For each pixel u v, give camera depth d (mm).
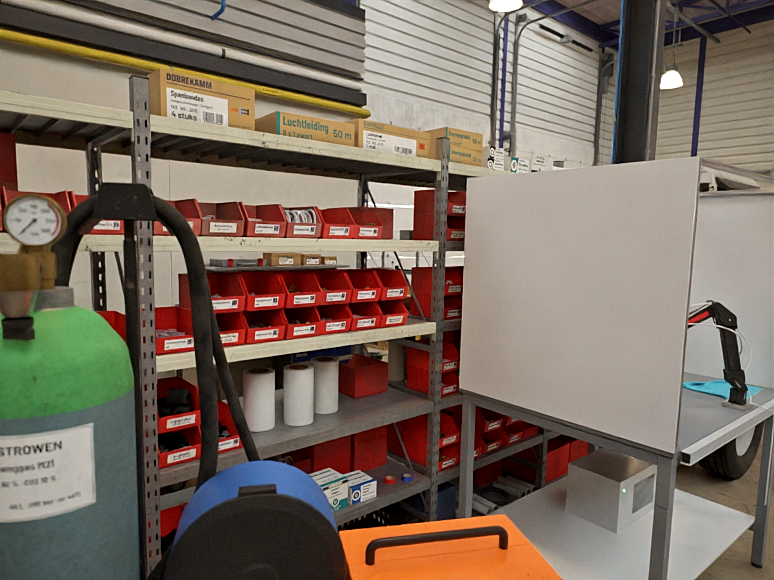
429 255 12458
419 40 11740
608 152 17478
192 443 1893
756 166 15074
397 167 2507
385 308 2492
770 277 2561
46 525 680
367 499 2349
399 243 2286
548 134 15189
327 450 2466
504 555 990
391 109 11290
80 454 697
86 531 712
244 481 897
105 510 733
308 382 2166
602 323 1923
